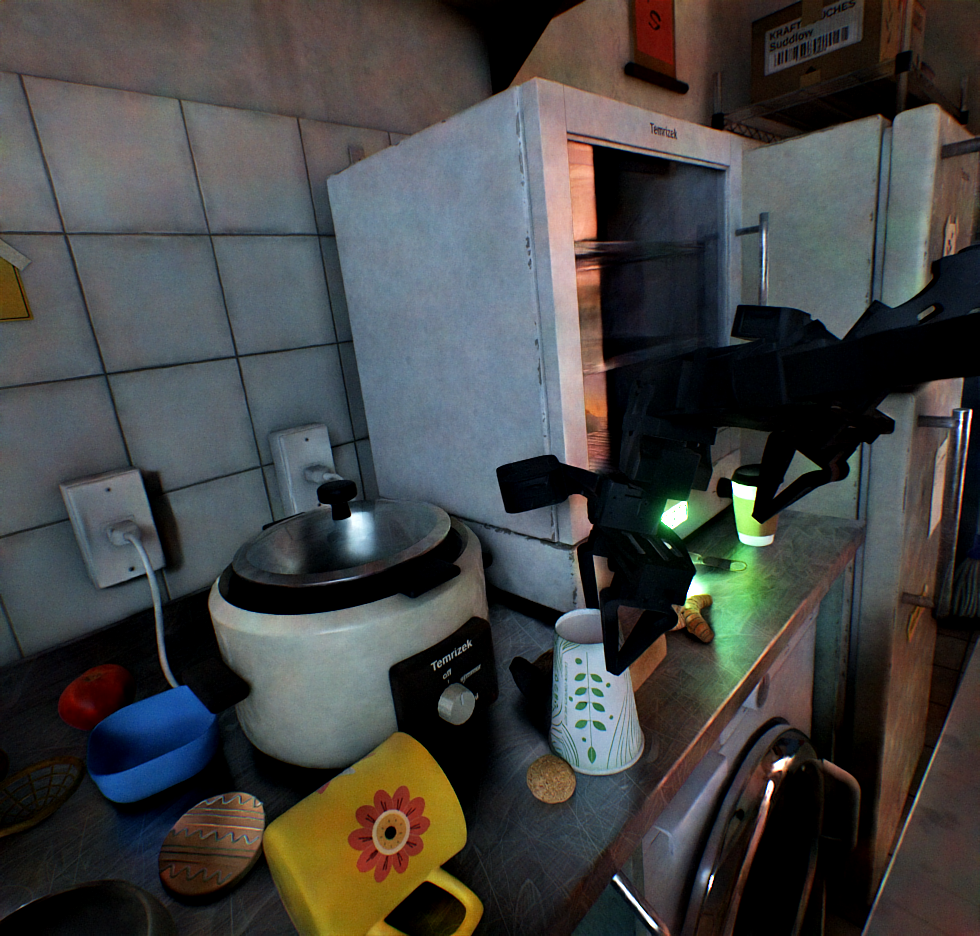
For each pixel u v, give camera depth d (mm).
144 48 644
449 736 471
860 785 1032
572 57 1150
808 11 1420
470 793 444
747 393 294
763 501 465
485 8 939
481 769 467
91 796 486
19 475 600
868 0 1333
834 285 860
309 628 426
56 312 607
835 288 860
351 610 433
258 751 516
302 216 785
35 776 517
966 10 1797
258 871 400
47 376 608
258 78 733
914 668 1151
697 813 559
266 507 793
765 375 278
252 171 732
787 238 888
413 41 887
